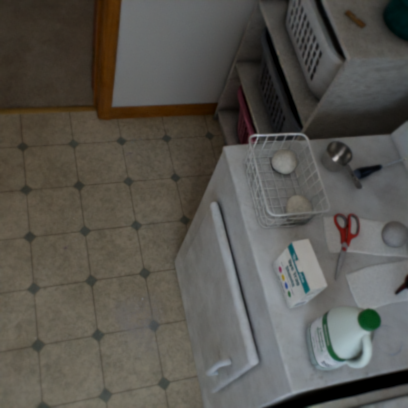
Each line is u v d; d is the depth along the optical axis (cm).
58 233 221.1
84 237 222.8
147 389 199.1
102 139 248.5
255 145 150.2
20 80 254.2
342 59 159.4
